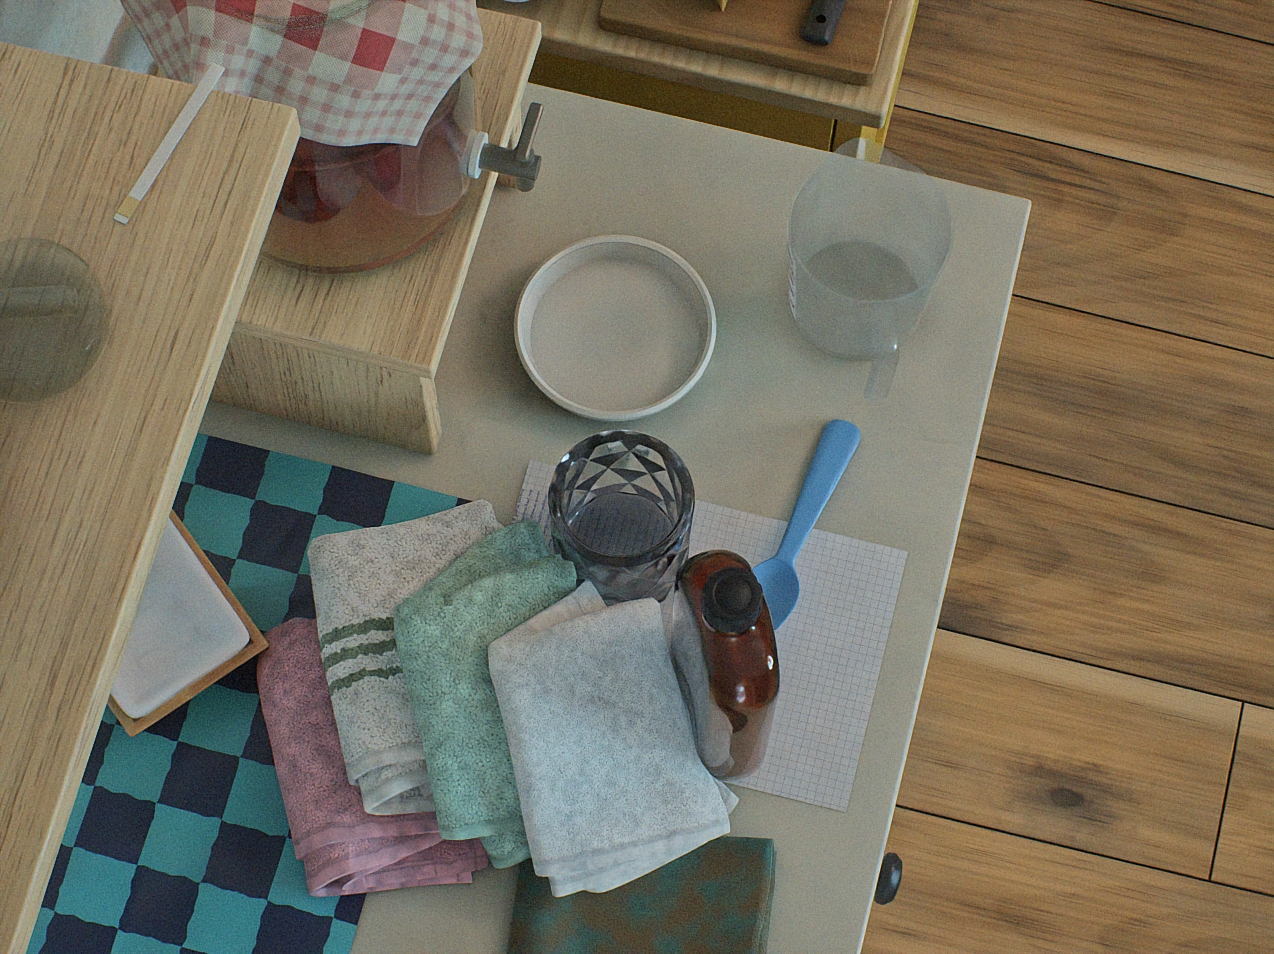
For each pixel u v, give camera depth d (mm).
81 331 1059
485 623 1507
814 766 1562
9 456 1039
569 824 1501
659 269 1670
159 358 1055
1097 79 2737
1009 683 2498
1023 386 2609
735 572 1380
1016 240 1690
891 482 1628
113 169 1086
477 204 1505
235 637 1536
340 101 1291
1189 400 2606
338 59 1277
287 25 1266
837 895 1534
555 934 1511
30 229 1075
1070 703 2491
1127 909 2420
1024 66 2741
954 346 1662
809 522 1608
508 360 1655
